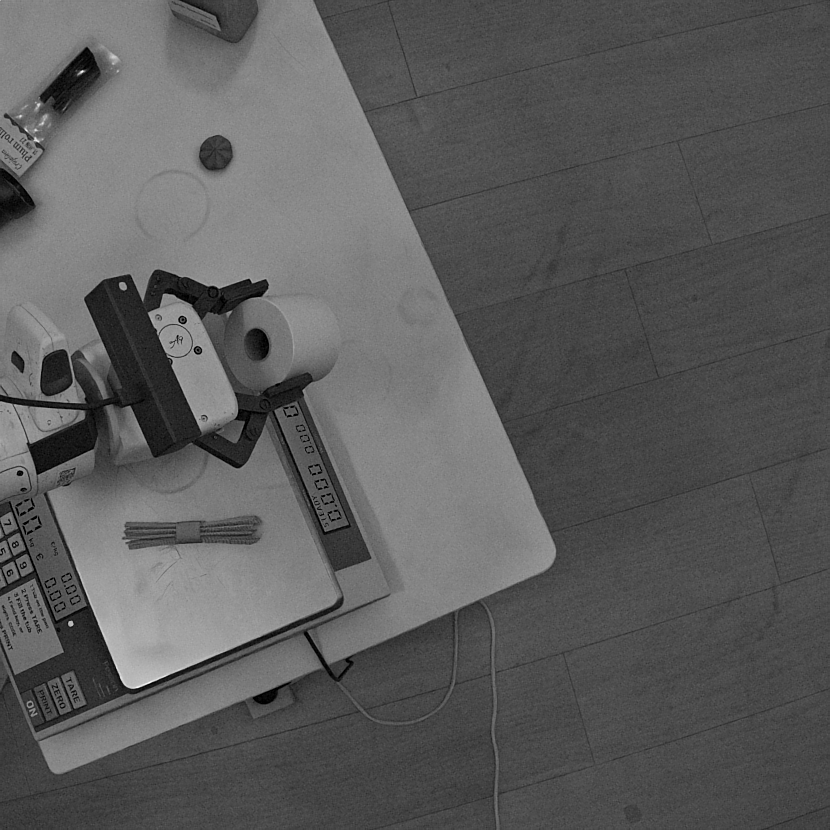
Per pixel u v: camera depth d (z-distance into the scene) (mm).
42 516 1367
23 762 2242
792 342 2340
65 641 1365
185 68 1540
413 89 2403
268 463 1343
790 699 2256
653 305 2349
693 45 2416
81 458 991
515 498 1473
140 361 958
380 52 2413
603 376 2332
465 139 2390
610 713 2254
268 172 1522
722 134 2392
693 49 2414
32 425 964
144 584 1327
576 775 2240
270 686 1445
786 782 2236
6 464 958
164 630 1321
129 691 1314
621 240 2365
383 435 1482
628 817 2230
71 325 1499
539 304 2349
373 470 1477
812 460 2312
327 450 1435
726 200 2375
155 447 965
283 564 1330
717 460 2312
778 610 2277
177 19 1549
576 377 2332
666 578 2285
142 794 2236
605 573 2287
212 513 1336
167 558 1330
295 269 1507
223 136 1529
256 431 1068
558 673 2264
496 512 1471
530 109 2398
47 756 1434
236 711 2256
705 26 2421
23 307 981
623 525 2298
